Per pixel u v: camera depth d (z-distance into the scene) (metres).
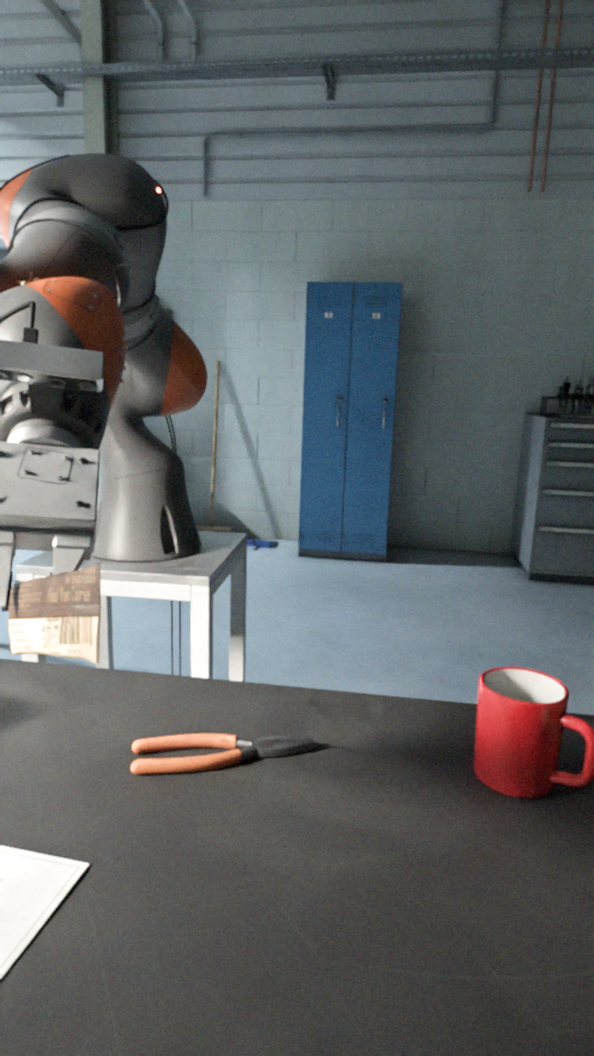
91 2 4.293
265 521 5.098
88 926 0.453
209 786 0.613
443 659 2.958
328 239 4.608
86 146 4.484
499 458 4.746
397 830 0.560
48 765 0.637
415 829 0.562
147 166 4.682
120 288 0.782
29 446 0.569
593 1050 0.379
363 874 0.509
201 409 4.989
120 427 1.304
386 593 3.863
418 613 3.543
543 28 4.102
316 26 4.351
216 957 0.432
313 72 4.240
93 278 0.756
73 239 0.736
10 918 0.456
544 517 4.091
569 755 0.684
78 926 0.453
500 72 4.253
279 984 0.414
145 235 0.948
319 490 4.466
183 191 4.682
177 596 1.240
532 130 4.287
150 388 1.264
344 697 0.794
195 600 1.235
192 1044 0.375
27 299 0.619
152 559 1.312
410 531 4.949
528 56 3.969
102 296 0.664
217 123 4.556
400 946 0.445
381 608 3.603
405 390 4.743
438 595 3.857
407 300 4.615
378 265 4.595
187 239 4.747
